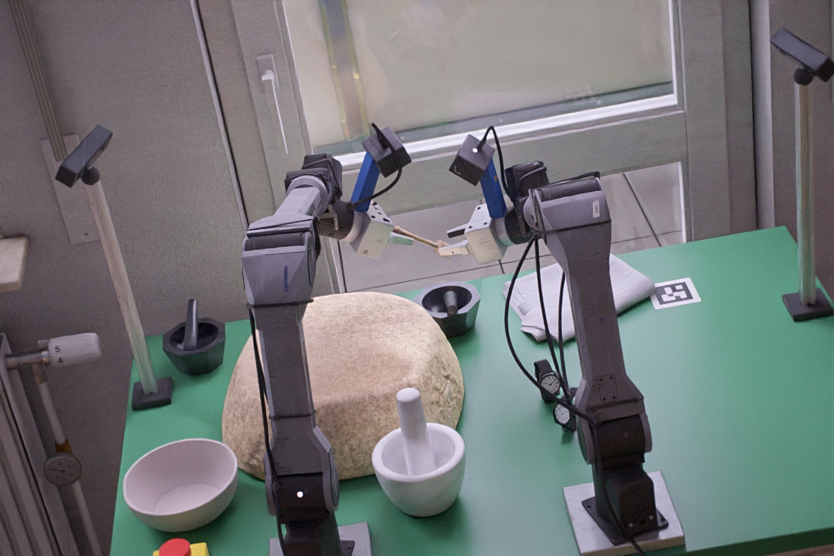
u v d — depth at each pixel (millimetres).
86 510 2753
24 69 2428
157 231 2594
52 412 2640
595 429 1906
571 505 2033
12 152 2495
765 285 2435
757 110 2701
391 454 2109
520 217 2198
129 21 2408
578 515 2015
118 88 2461
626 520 1946
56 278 2617
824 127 2641
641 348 2339
